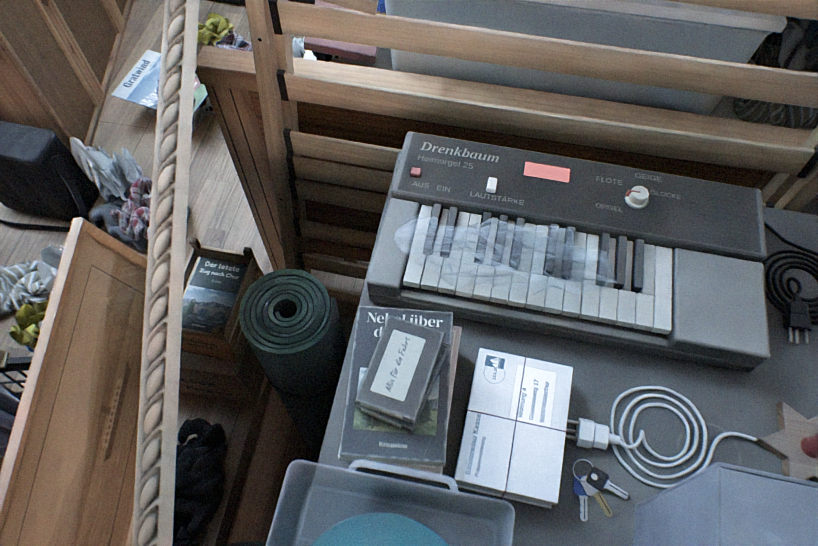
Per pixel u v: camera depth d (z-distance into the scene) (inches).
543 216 32.57
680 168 43.91
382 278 31.24
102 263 48.19
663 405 30.26
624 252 31.72
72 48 75.14
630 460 29.12
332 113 46.05
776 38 45.06
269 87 40.97
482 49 35.61
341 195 49.57
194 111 75.24
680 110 42.71
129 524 50.60
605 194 33.18
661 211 32.64
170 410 27.90
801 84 33.55
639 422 30.01
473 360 31.61
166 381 28.13
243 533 56.82
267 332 33.37
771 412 30.22
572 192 33.24
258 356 34.77
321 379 37.22
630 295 30.93
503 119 39.63
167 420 27.79
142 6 93.02
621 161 44.49
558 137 39.97
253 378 60.40
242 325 33.49
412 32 35.64
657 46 38.32
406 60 43.15
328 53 45.47
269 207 57.85
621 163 44.66
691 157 39.29
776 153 37.83
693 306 30.45
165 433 27.69
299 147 45.96
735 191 33.28
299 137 45.06
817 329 32.39
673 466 28.87
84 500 45.84
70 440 44.67
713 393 30.71
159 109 31.02
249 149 50.83
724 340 29.55
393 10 39.52
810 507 19.85
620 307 30.60
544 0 36.61
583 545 27.31
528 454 27.79
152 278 29.47
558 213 32.58
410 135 35.23
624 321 30.24
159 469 27.57
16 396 55.54
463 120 40.37
